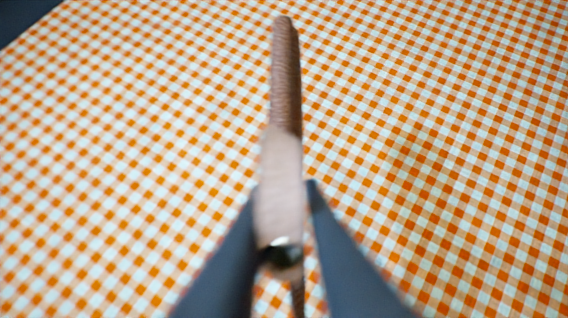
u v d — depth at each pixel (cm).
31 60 45.3
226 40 46.7
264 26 47.8
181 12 48.9
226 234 6.6
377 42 46.5
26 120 41.3
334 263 5.1
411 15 48.6
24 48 46.1
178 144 39.9
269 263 7.2
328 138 40.2
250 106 42.1
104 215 36.3
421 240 35.1
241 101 42.4
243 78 43.9
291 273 7.5
